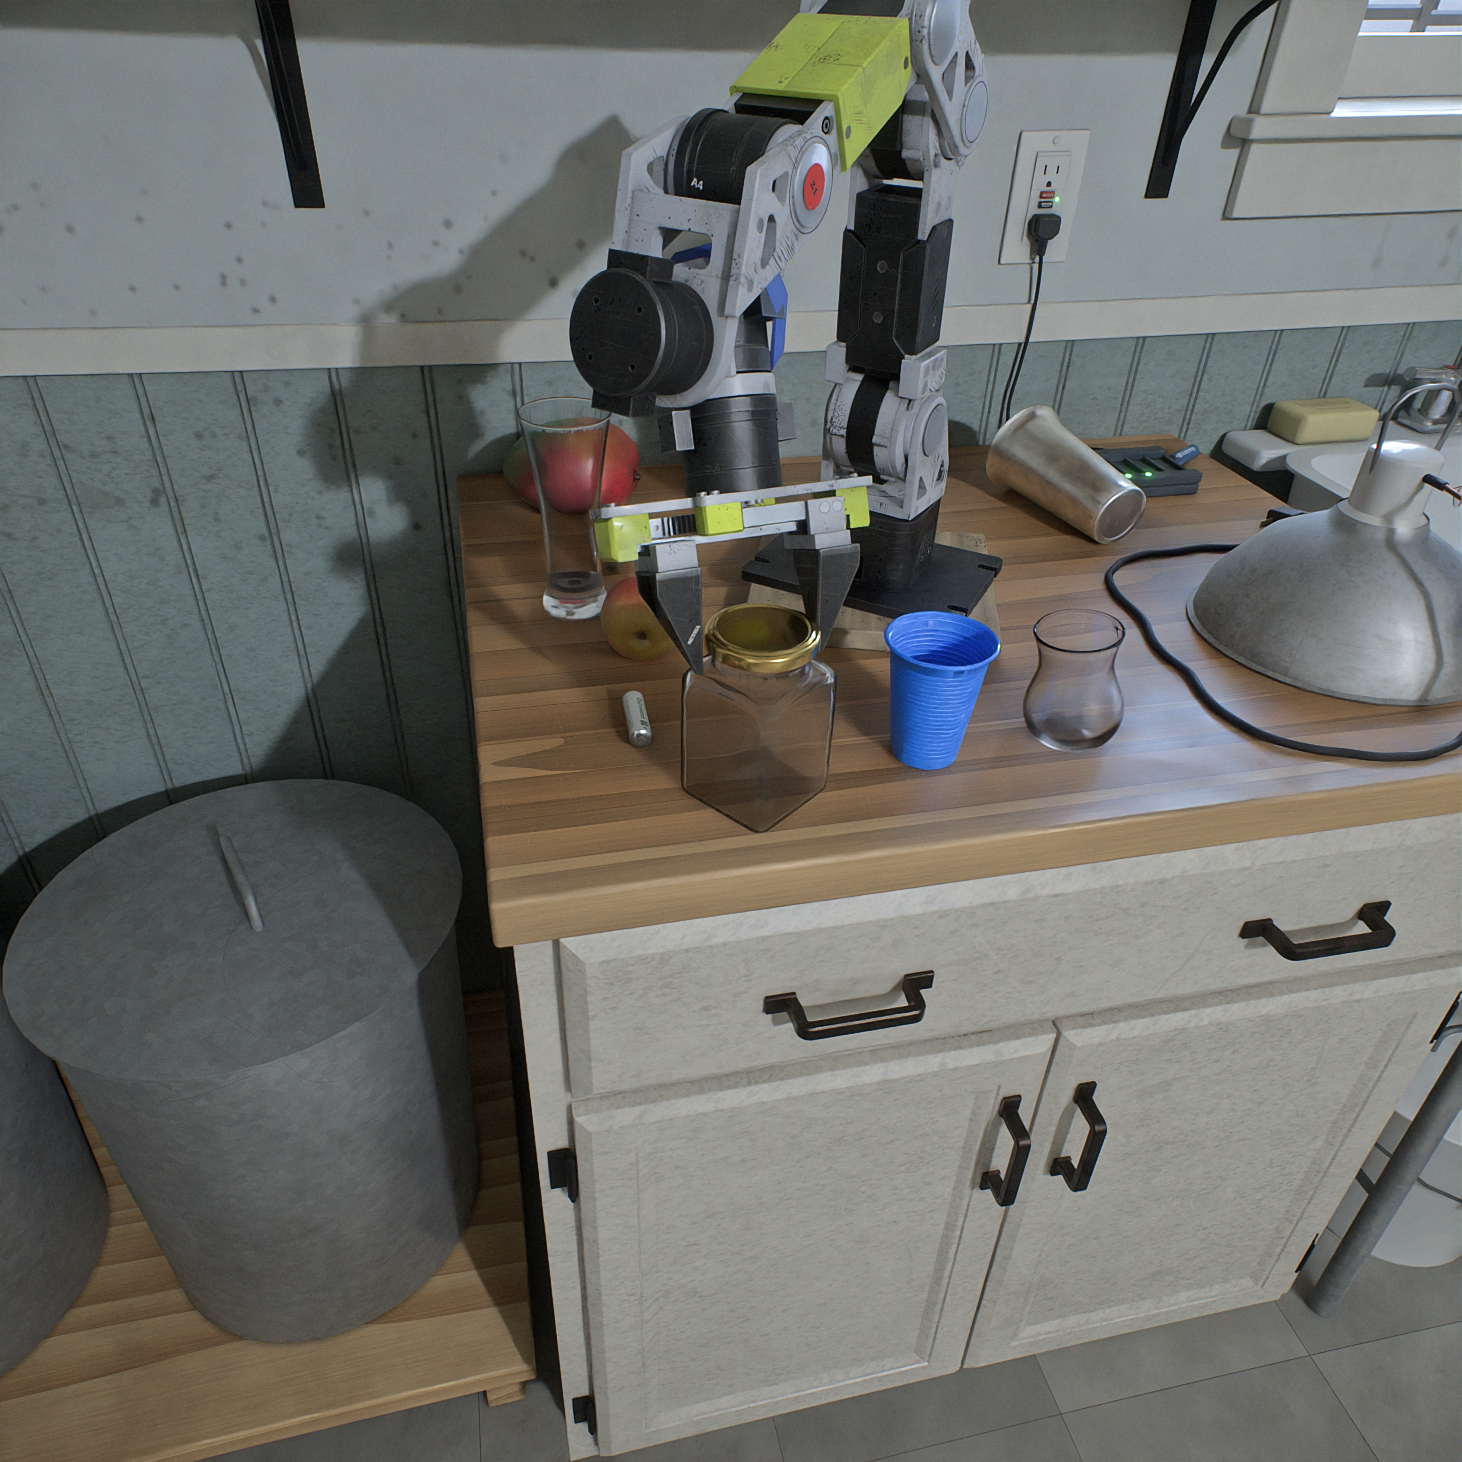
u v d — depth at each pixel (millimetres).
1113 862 724
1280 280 1162
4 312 919
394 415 1033
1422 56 1182
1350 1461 1168
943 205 703
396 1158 1018
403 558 1114
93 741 1153
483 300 994
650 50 916
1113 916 743
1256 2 1005
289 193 915
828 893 639
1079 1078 846
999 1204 869
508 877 603
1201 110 1046
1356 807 702
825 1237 907
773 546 903
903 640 692
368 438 1040
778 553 893
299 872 997
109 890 981
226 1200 950
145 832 1054
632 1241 833
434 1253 1146
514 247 975
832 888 637
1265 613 802
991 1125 856
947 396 1149
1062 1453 1162
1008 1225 961
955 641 695
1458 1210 1252
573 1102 755
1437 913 826
